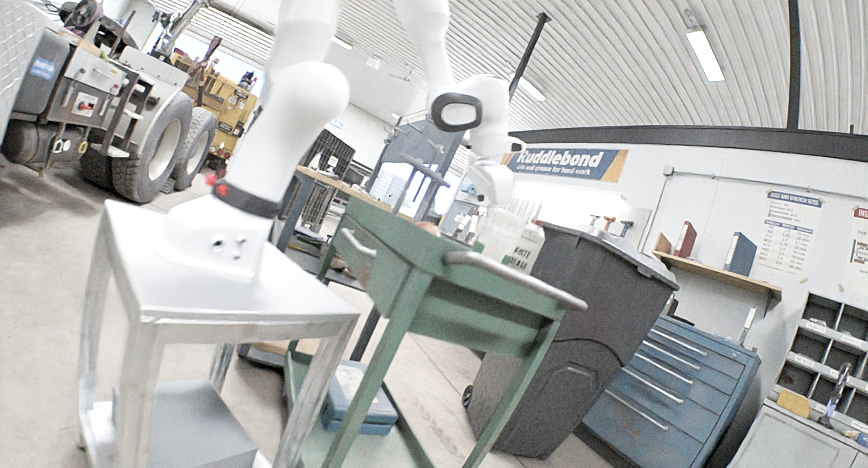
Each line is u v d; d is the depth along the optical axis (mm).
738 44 3501
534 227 811
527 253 798
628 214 2779
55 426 447
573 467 1488
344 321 610
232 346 802
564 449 1675
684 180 2407
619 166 3060
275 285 559
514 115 10729
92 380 473
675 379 1517
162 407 544
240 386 1093
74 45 866
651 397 1589
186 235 429
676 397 1467
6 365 447
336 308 602
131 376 281
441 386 1963
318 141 4485
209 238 459
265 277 570
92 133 1680
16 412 381
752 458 1005
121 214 449
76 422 458
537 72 7608
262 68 15310
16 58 492
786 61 3080
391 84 12817
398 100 14335
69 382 588
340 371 1129
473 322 687
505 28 6476
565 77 7220
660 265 1327
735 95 4479
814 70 2791
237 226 491
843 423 770
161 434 479
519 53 7129
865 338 900
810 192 1459
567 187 3412
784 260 1534
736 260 1683
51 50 704
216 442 551
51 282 851
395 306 595
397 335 579
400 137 2063
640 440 1520
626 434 1606
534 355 766
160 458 427
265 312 439
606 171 3182
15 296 647
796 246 1480
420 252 594
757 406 1371
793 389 1193
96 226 1482
